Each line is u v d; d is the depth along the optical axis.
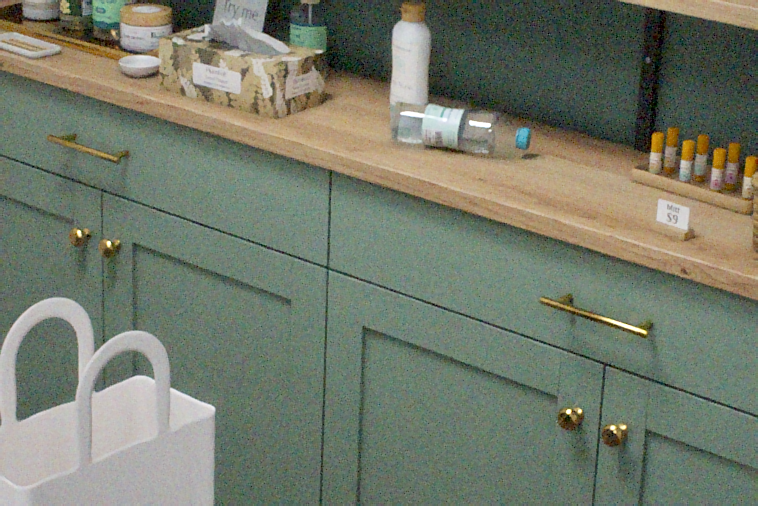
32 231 3.367
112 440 1.695
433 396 2.847
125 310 3.244
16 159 3.333
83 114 3.188
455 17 3.058
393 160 2.789
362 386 2.934
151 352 1.563
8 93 3.301
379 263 2.839
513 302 2.692
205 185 3.040
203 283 3.112
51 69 3.181
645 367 2.573
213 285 3.098
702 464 2.562
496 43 3.018
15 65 3.238
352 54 3.218
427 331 2.811
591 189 2.700
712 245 2.505
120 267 3.224
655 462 2.612
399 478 2.935
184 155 3.054
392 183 2.756
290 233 2.944
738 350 2.471
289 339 3.015
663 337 2.542
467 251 2.723
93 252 3.260
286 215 2.940
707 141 2.715
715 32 2.759
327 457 3.015
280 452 3.094
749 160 2.625
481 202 2.658
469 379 2.792
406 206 2.777
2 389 1.583
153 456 1.598
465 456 2.835
